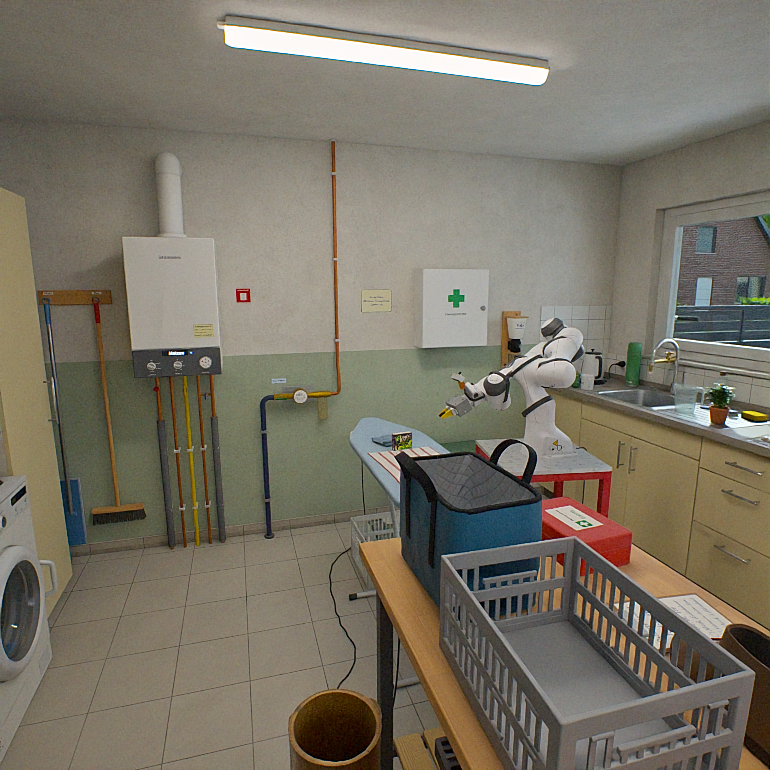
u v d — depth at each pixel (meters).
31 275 2.282
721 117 2.533
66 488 2.803
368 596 2.580
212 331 2.654
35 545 2.018
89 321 2.773
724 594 2.337
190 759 1.666
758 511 2.160
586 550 0.988
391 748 1.473
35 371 2.271
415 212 3.191
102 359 2.769
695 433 2.405
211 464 3.102
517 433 3.698
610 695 0.859
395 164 3.102
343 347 3.212
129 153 2.686
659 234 3.334
